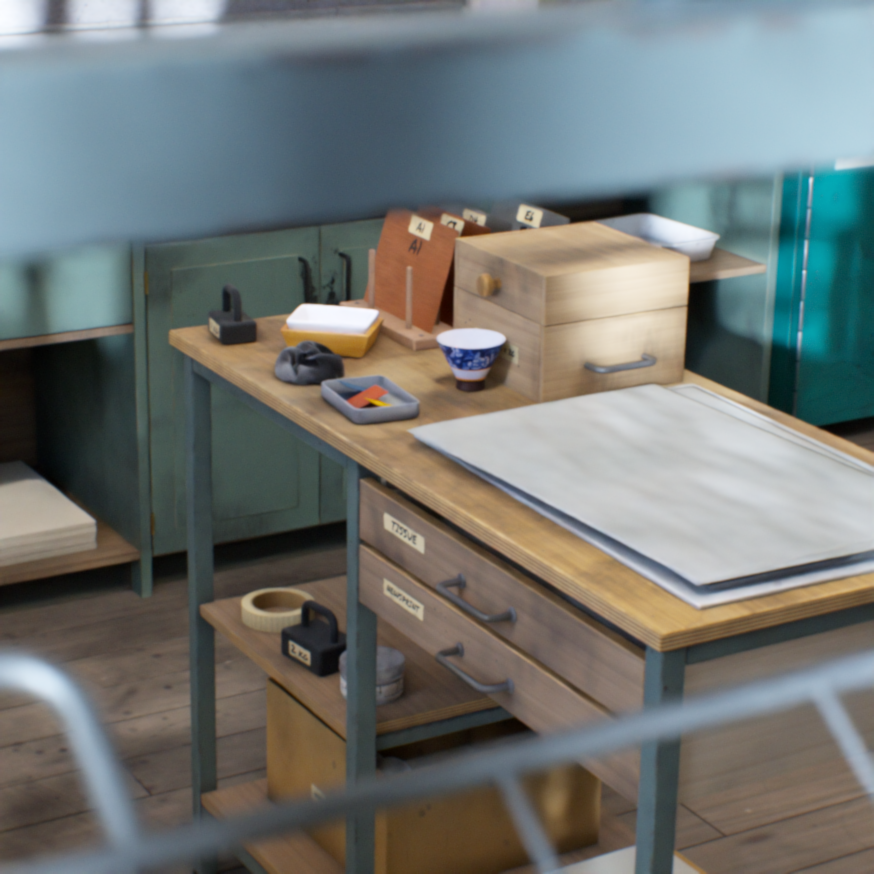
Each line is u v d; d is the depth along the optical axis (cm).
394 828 299.1
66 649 419.4
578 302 280.7
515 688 244.3
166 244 423.4
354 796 34.3
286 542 463.0
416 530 259.2
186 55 31.9
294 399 283.0
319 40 33.3
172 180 32.1
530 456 257.2
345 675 291.4
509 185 35.1
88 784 33.3
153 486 437.0
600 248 291.8
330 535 468.1
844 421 560.0
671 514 239.9
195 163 32.2
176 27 477.3
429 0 506.9
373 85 33.3
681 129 36.5
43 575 430.6
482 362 284.5
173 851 32.8
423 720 290.5
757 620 220.5
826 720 236.4
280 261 436.3
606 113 35.6
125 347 430.5
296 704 317.1
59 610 436.9
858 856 349.9
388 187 34.0
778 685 38.3
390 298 316.9
